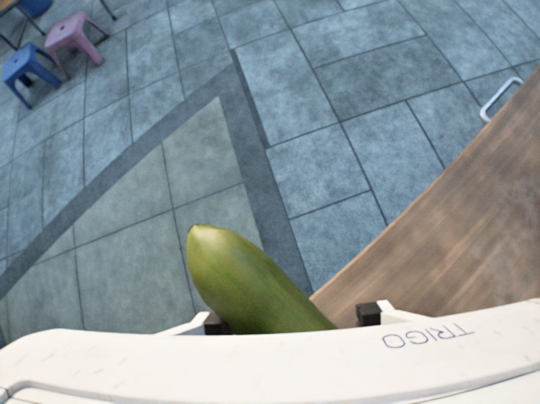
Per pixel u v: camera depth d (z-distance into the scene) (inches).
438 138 42.52
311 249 41.12
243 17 58.35
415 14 50.95
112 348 3.51
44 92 65.10
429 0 51.63
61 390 2.61
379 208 41.13
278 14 56.79
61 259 48.37
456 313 8.06
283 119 48.35
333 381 2.64
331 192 43.10
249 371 2.96
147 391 2.62
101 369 3.00
